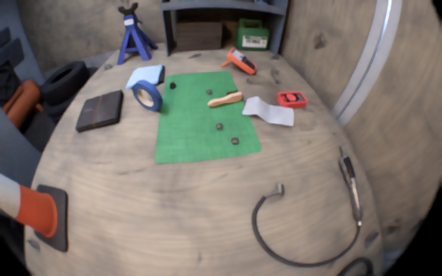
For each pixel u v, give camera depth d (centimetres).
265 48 95.7
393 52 15.6
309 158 36.2
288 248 17.8
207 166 36.9
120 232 20.7
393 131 17.7
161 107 53.6
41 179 22.7
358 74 35.2
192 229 24.2
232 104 54.8
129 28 76.3
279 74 72.9
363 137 32.5
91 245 14.8
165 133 44.8
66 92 66.1
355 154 33.2
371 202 17.0
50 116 60.8
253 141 42.4
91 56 108.9
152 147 40.9
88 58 109.5
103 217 22.6
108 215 23.4
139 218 24.8
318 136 42.0
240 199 29.7
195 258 18.4
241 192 31.1
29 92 64.9
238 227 24.3
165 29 76.8
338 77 47.1
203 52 92.3
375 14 18.3
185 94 59.3
